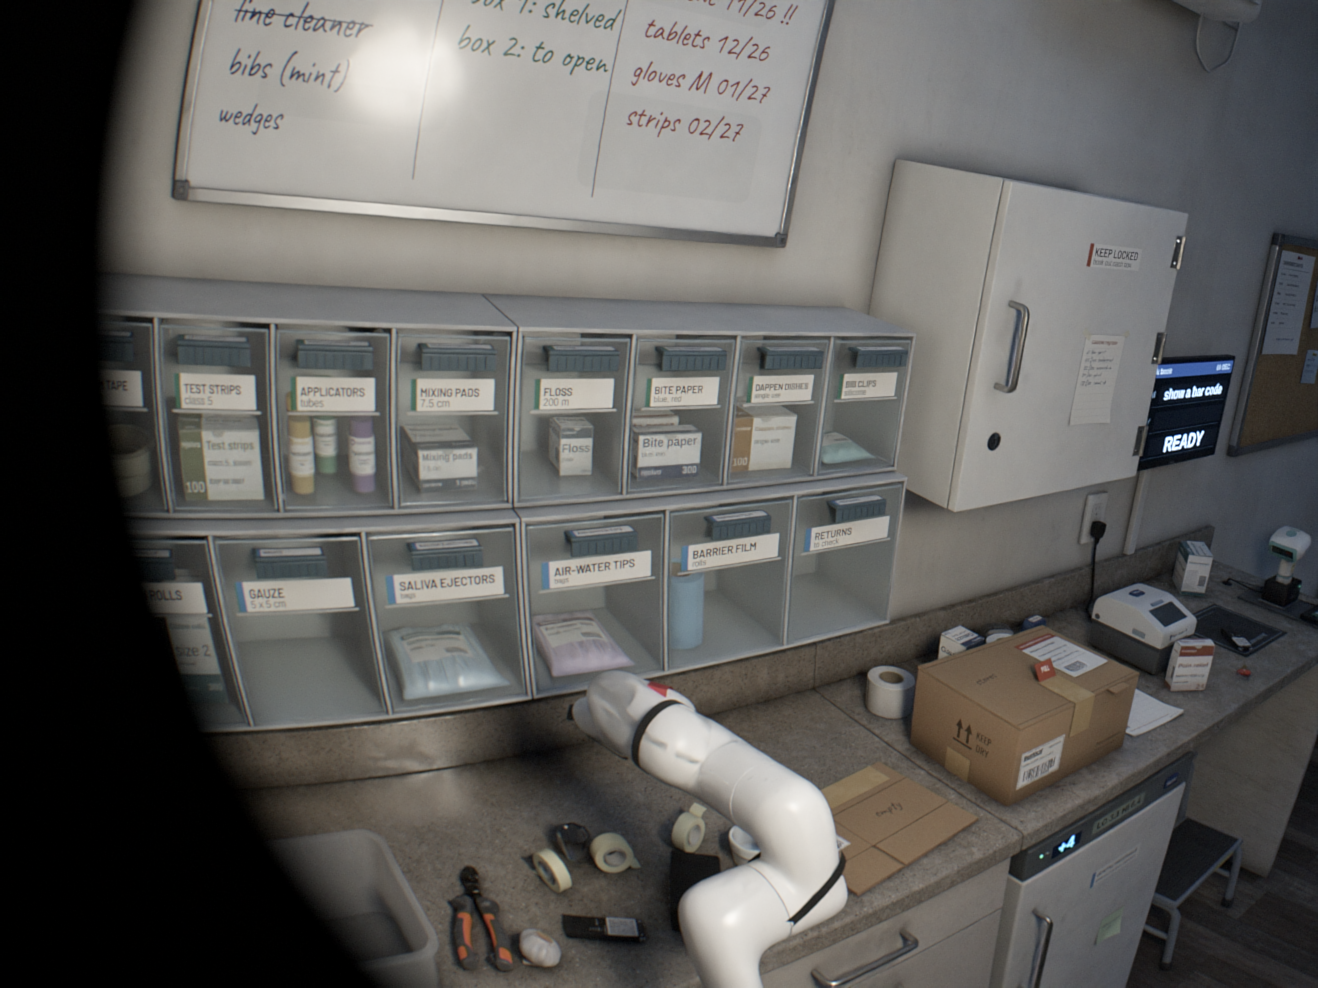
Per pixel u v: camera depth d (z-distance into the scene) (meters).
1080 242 1.470
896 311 1.433
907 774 1.294
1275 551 2.273
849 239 1.412
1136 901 1.616
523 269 0.978
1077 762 1.406
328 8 0.682
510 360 0.842
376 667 0.683
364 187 0.770
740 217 1.230
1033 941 1.322
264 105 0.638
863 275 1.449
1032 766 1.301
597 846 0.842
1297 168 2.567
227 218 0.624
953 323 1.366
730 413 1.099
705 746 0.732
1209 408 2.283
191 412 0.510
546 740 1.032
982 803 1.265
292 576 0.584
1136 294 1.621
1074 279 1.477
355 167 0.756
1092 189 1.872
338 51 0.707
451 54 0.832
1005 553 1.874
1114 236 1.538
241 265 0.648
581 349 0.896
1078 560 2.094
